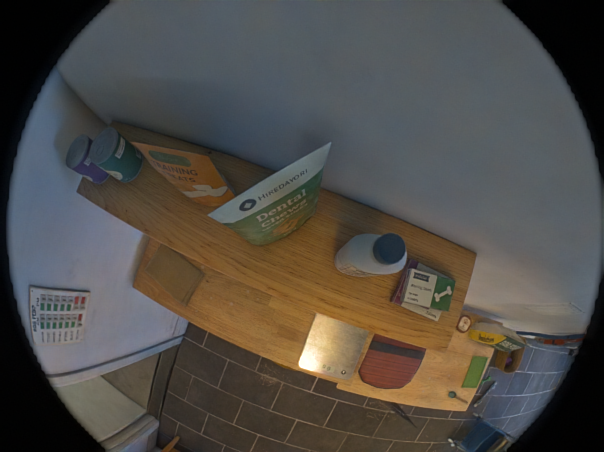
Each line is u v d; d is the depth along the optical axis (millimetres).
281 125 324
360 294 443
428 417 1605
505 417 1532
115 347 917
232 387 1664
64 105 373
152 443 1416
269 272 449
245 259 453
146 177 481
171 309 928
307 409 1638
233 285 951
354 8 130
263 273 448
